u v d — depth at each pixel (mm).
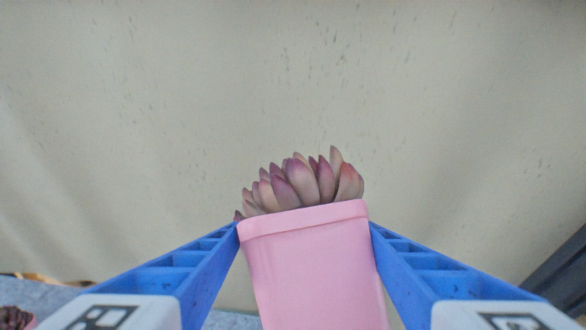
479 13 172
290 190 116
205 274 86
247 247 110
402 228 297
